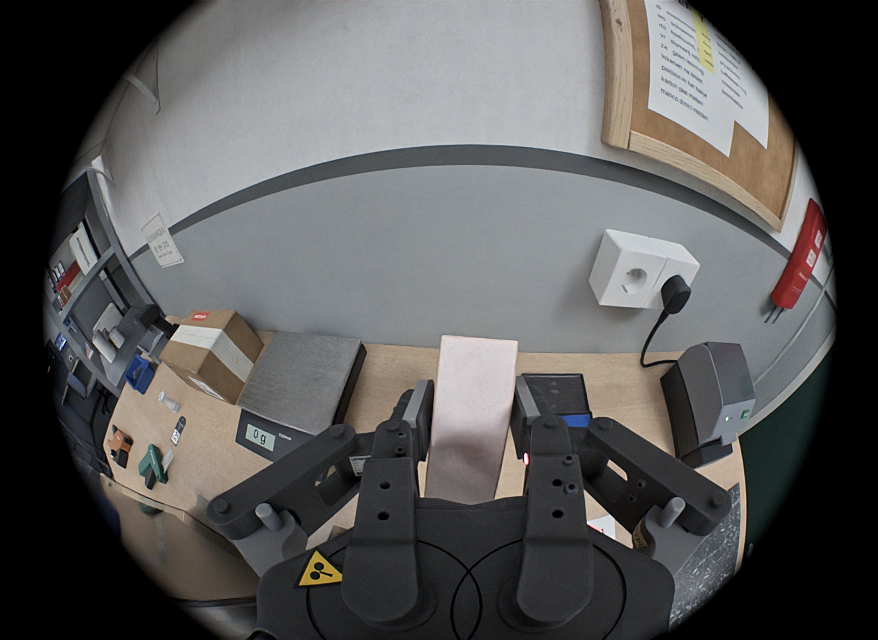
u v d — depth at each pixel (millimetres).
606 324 340
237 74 120
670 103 98
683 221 192
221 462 262
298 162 221
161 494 159
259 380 343
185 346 308
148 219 268
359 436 78
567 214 233
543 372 378
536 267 290
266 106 164
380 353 432
